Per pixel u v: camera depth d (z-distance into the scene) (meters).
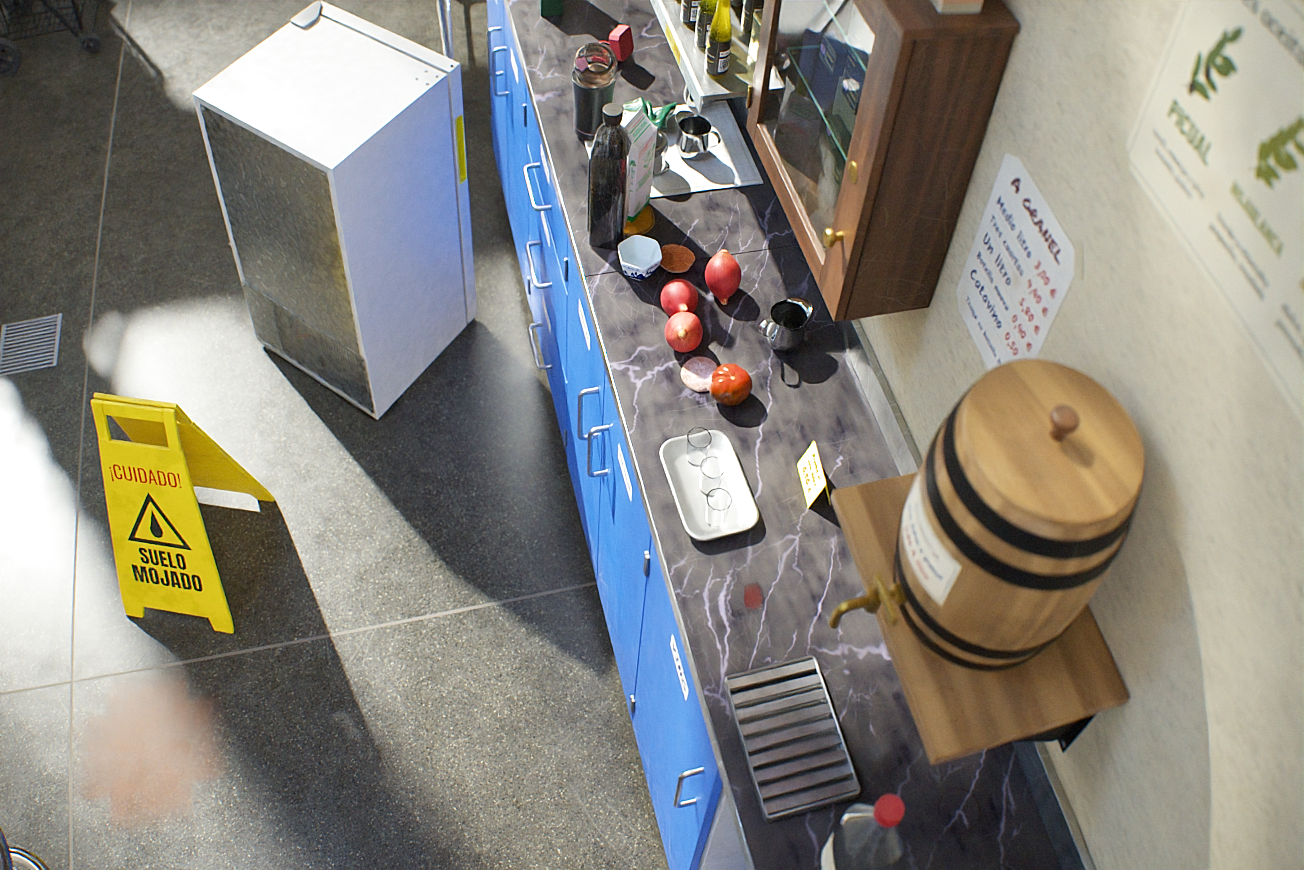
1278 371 1.041
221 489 2.839
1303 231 0.976
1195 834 1.267
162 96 3.833
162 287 3.294
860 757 1.660
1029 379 1.242
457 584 2.794
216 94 2.521
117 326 3.191
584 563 2.860
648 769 2.376
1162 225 1.189
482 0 4.286
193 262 3.363
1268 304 1.040
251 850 2.352
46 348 3.126
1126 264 1.267
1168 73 1.128
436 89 2.602
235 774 2.451
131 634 2.625
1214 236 1.104
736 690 1.707
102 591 2.684
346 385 3.084
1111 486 1.163
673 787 2.103
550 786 2.510
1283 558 1.070
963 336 1.700
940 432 1.280
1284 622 1.078
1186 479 1.216
